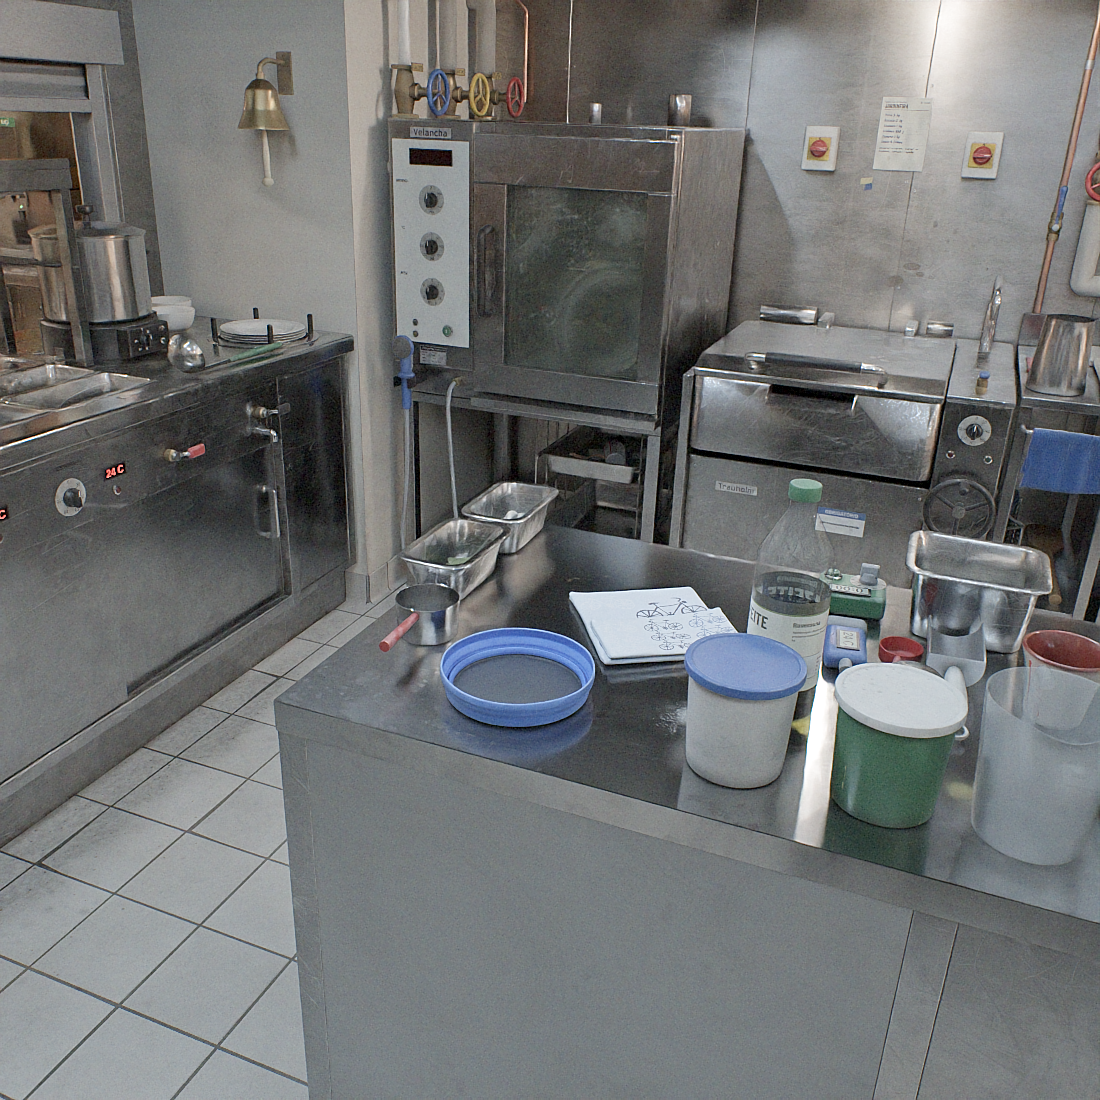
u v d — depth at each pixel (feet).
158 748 8.561
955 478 8.725
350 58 9.162
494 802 3.568
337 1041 4.387
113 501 7.562
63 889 6.999
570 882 3.563
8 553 6.773
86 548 7.424
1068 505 10.829
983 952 3.038
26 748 7.231
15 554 6.851
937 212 10.525
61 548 7.208
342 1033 4.354
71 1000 6.140
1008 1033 3.103
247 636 9.668
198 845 7.457
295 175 9.704
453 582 4.521
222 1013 6.086
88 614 7.555
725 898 3.332
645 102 11.242
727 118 10.977
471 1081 4.141
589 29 11.196
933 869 3.045
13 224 14.023
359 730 3.685
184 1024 6.005
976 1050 3.168
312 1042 4.457
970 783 3.452
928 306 10.871
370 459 10.704
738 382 9.082
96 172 9.938
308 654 10.112
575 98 11.513
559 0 11.211
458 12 10.772
